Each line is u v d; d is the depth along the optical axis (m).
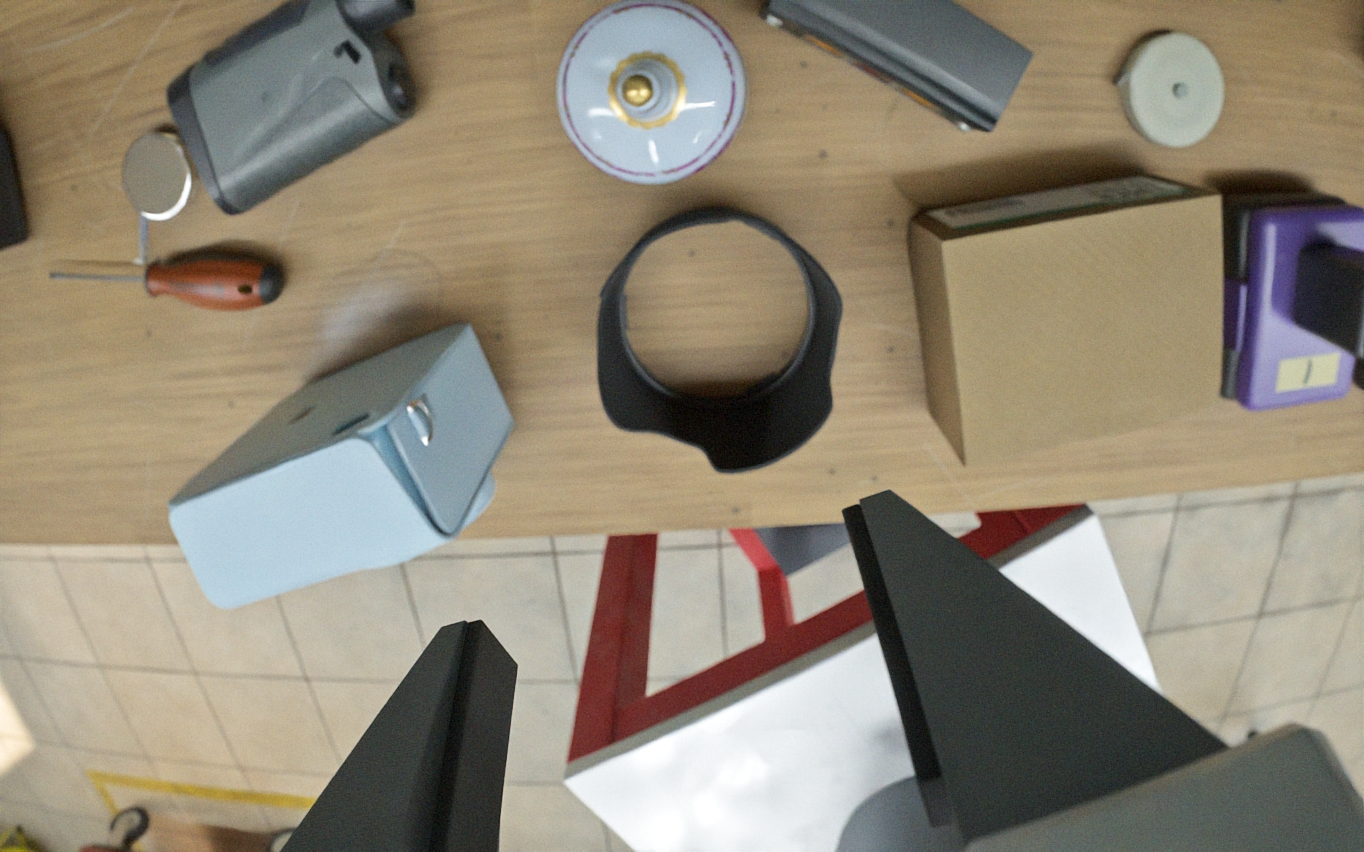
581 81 0.274
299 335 0.383
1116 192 0.320
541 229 0.363
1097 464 0.407
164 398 0.396
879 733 0.509
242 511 0.270
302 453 0.264
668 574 1.473
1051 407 0.330
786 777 0.525
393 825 0.064
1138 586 1.487
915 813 0.503
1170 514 1.422
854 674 0.488
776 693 0.494
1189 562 1.466
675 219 0.331
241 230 0.361
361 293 0.374
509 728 0.085
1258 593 1.502
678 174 0.296
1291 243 0.311
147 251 0.361
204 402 0.397
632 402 0.353
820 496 0.415
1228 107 0.331
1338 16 0.308
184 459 0.411
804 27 0.289
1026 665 0.055
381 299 0.376
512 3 0.323
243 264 0.349
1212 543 1.449
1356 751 1.729
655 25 0.266
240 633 1.554
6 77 0.324
